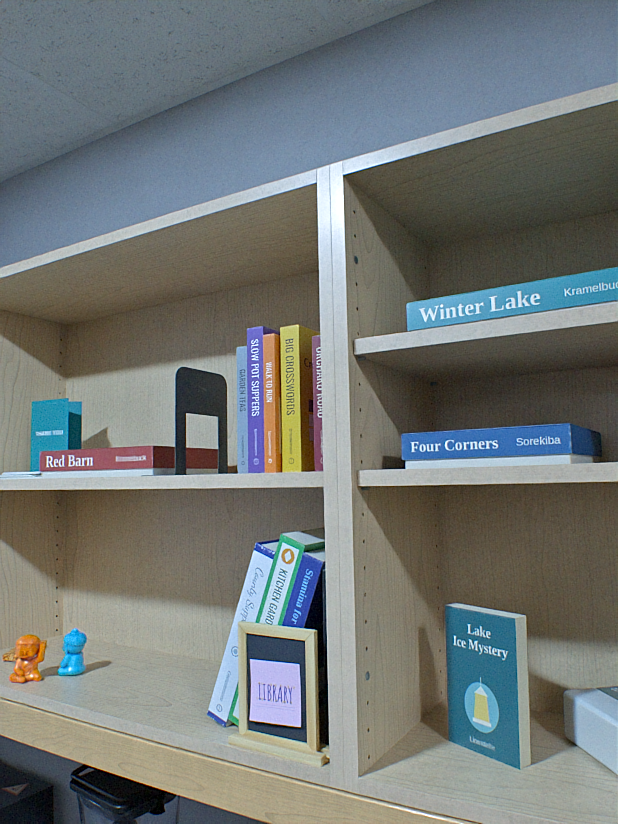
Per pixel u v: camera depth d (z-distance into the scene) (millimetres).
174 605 1271
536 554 928
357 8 1114
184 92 1354
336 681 741
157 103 1392
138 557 1331
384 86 1133
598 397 902
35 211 1633
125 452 1029
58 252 1069
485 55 1039
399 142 1108
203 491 1256
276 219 926
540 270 958
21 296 1270
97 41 1180
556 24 981
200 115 1359
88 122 1458
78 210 1542
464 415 1000
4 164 1635
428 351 766
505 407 969
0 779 1403
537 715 889
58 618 1428
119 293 1270
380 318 861
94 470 1063
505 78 1018
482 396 988
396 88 1120
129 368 1390
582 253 928
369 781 709
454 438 747
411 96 1103
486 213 916
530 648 920
